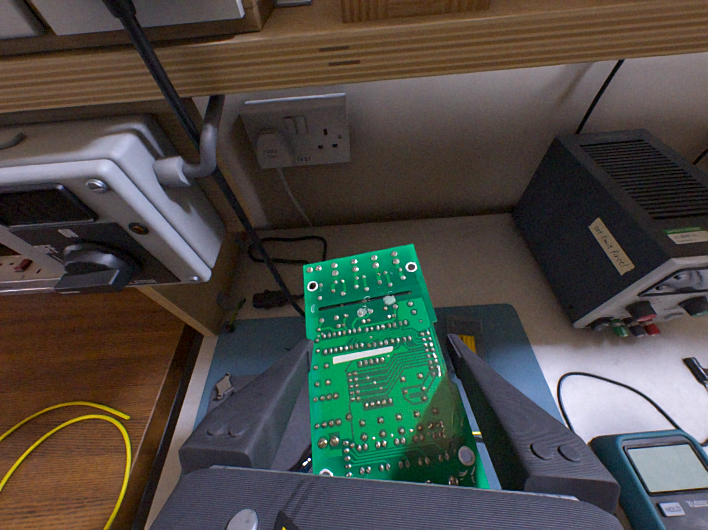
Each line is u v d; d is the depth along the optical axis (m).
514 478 0.068
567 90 0.389
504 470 0.073
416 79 0.371
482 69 0.136
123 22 0.108
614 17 0.121
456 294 0.438
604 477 0.061
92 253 0.157
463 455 0.310
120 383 0.388
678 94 0.400
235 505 0.054
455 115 0.413
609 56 0.133
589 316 0.356
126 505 0.317
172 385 0.403
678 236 0.272
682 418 0.321
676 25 0.124
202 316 0.387
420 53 0.130
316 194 0.526
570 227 0.377
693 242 0.267
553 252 0.414
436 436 0.104
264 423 0.079
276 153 0.383
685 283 0.284
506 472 0.072
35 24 0.120
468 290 0.441
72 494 0.316
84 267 0.159
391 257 0.148
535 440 0.071
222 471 0.062
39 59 0.127
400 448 0.104
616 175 0.335
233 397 0.089
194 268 0.186
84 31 0.121
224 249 0.462
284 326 0.422
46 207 0.136
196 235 0.188
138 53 0.126
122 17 0.106
